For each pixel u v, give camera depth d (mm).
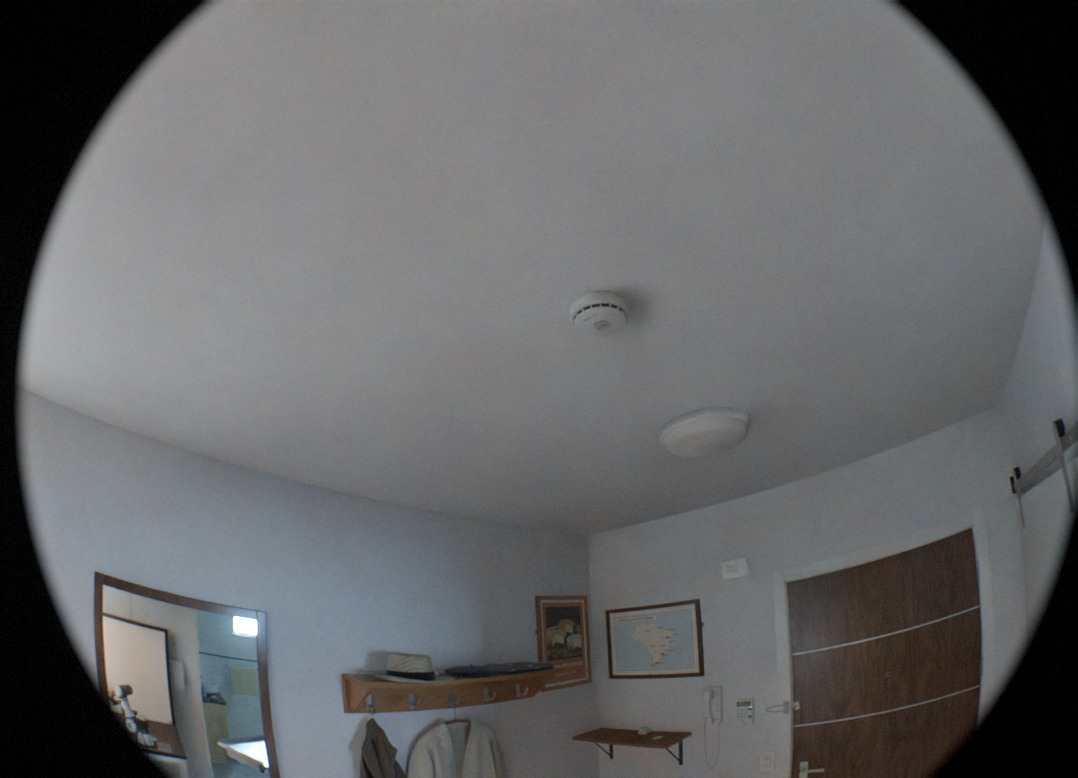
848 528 1911
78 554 953
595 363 1063
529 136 534
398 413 1246
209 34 295
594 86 467
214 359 928
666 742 1949
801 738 1663
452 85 454
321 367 1007
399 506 2130
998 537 1318
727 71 433
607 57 428
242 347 900
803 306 875
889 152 499
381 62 408
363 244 684
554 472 1761
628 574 2712
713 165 574
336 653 1634
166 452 1382
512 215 661
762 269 776
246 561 1507
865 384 1215
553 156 566
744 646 2083
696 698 2145
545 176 597
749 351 1035
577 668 2538
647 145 549
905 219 619
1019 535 1230
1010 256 638
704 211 657
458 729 1847
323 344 925
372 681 1500
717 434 1322
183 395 1069
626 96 479
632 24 385
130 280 632
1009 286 732
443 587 2142
